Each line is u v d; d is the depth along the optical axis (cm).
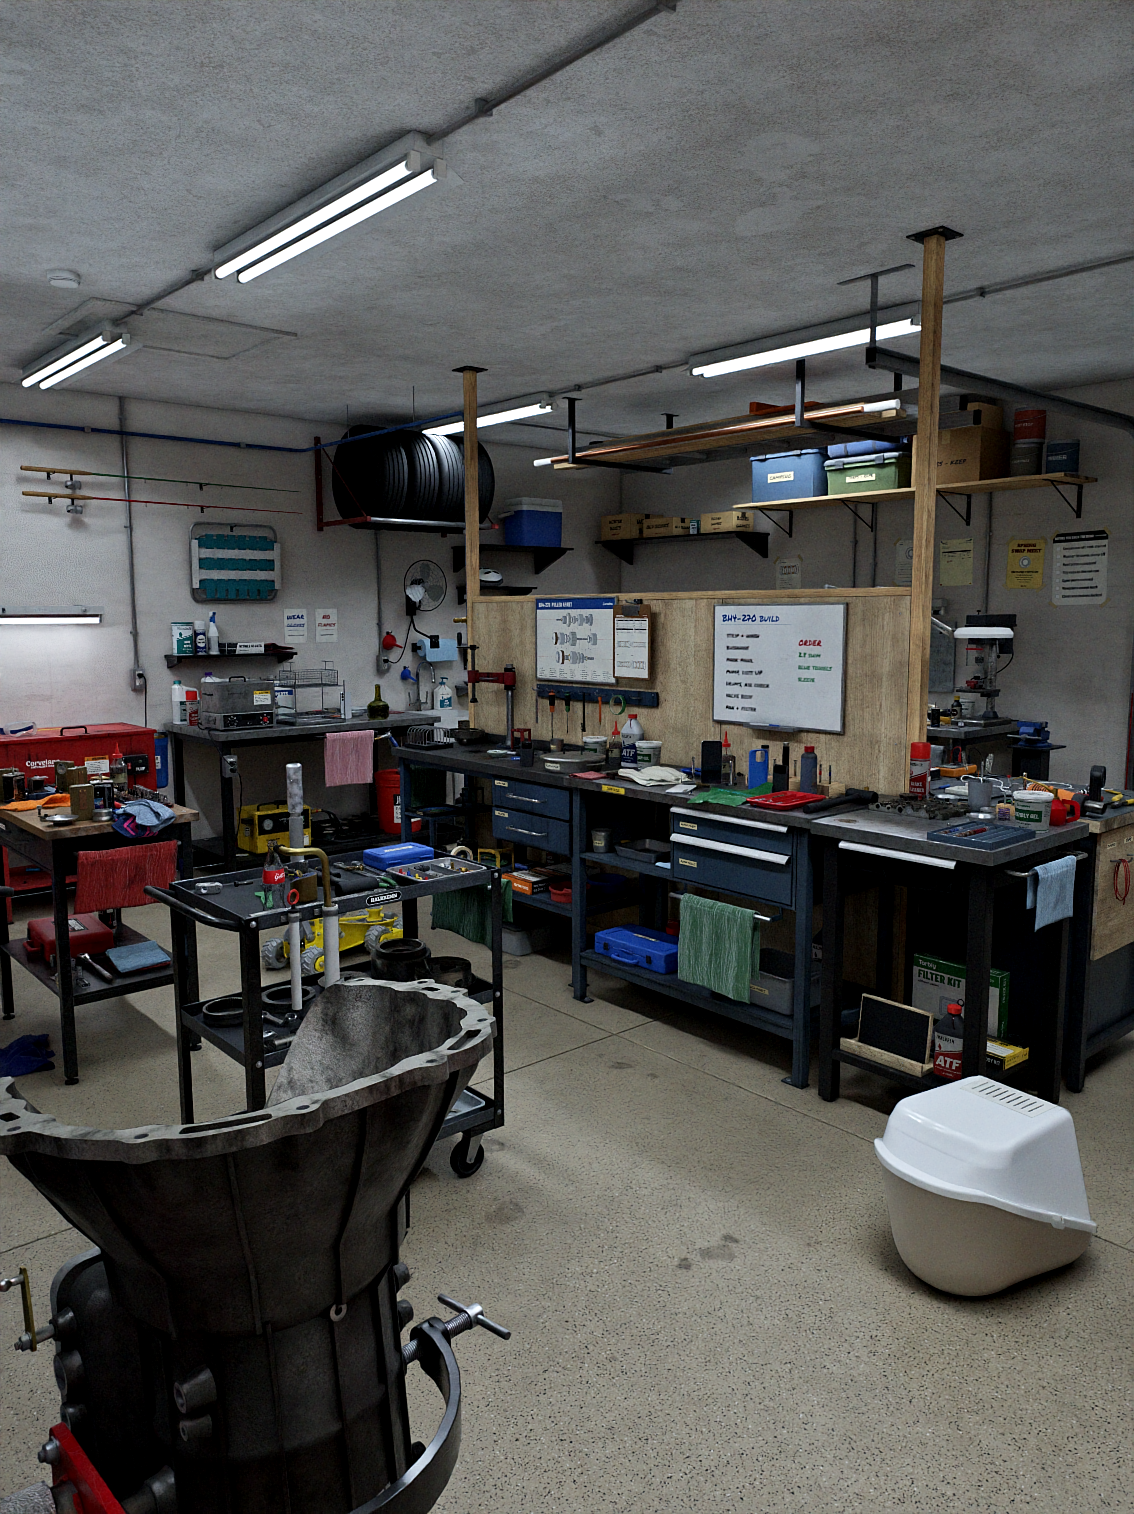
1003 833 307.0
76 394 593.0
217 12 219.4
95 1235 92.7
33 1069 366.7
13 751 535.2
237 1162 85.4
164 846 361.9
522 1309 241.3
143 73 244.0
